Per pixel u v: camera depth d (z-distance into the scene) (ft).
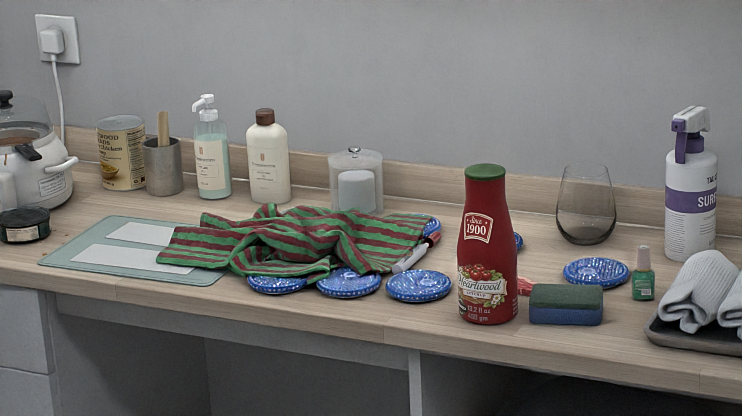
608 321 6.952
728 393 6.428
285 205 8.509
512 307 6.983
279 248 7.510
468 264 6.897
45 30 9.134
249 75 8.743
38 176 8.433
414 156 8.471
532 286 7.093
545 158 8.145
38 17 9.192
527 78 8.036
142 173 8.874
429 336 6.954
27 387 8.148
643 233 7.885
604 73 7.849
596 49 7.824
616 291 7.246
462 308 7.013
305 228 7.869
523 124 8.133
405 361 7.246
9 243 8.170
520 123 8.138
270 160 8.445
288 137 8.772
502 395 8.202
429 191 8.432
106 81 9.176
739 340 6.682
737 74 7.562
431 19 8.153
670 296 6.782
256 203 8.561
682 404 7.729
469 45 8.111
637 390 7.875
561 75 7.951
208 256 7.744
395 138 8.483
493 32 8.030
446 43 8.163
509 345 6.795
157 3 8.841
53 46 9.115
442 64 8.214
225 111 8.892
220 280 7.596
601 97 7.899
